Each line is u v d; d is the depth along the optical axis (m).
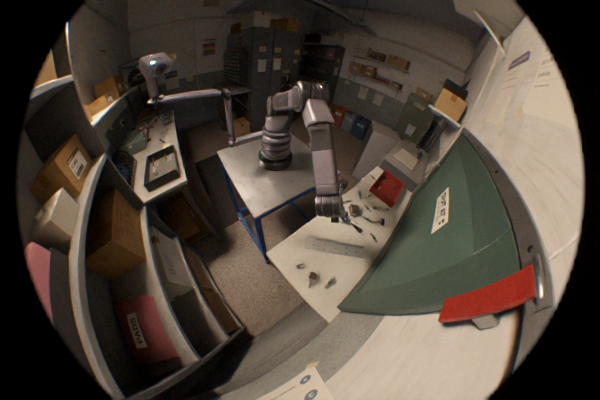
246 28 1.520
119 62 0.603
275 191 0.737
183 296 0.600
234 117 2.759
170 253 0.642
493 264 0.064
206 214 1.552
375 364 0.107
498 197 0.104
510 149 0.112
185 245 0.980
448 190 0.335
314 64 3.475
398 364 0.081
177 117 2.441
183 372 0.122
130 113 1.090
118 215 0.325
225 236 1.427
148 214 0.601
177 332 0.259
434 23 0.989
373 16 1.691
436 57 1.397
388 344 0.132
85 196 0.153
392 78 2.318
